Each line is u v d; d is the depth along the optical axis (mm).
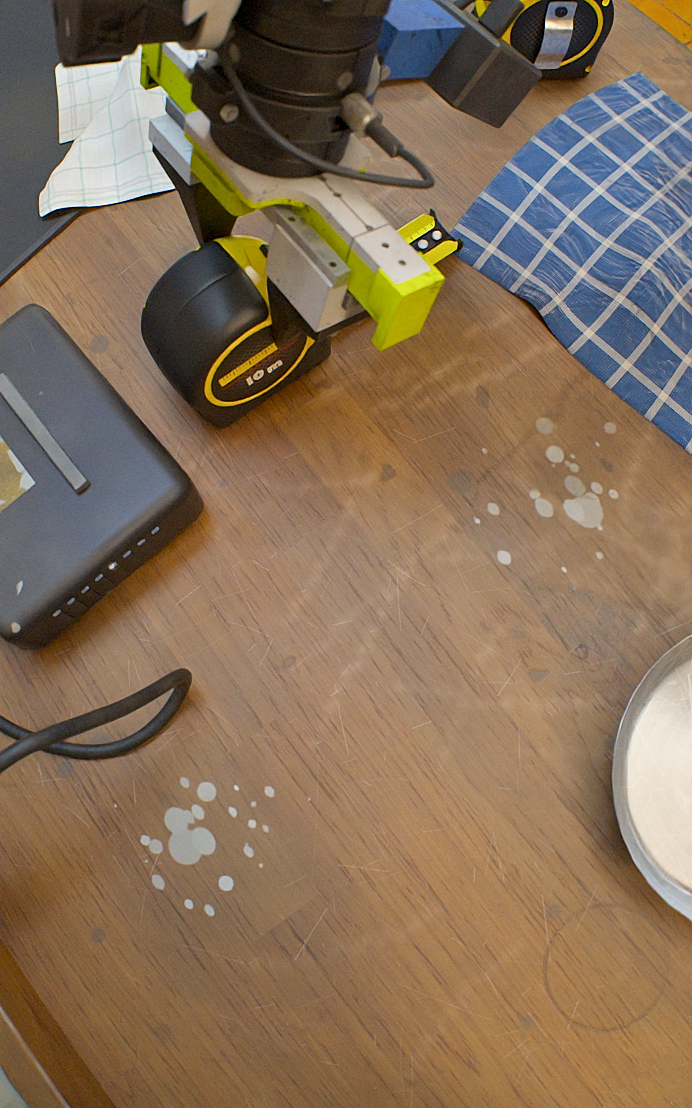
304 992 362
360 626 410
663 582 411
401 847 380
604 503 423
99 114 489
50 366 402
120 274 473
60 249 481
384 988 362
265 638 410
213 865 380
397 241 298
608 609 408
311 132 276
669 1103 339
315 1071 352
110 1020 360
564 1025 353
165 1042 357
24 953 370
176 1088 351
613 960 361
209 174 307
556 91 503
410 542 421
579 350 447
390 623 410
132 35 218
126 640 412
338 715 398
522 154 487
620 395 439
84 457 387
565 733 392
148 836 385
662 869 359
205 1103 348
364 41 256
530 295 453
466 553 419
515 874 374
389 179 260
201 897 376
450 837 380
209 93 266
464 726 395
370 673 404
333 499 429
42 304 470
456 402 442
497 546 419
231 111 266
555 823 380
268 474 434
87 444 389
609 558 415
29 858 383
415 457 434
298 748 395
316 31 244
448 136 494
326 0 223
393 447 436
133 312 466
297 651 408
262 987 364
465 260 466
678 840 363
